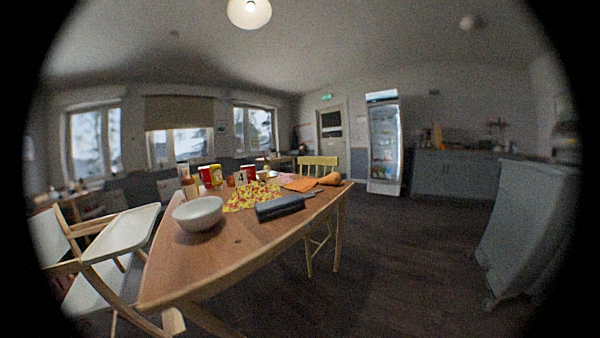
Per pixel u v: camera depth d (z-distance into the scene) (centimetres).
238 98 244.8
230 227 26.4
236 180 53.6
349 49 145.3
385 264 66.5
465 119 103.3
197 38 79.4
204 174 55.9
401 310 29.9
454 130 123.7
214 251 17.7
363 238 102.1
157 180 137.5
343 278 63.9
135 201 100.2
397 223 111.4
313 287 59.8
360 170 276.2
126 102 71.8
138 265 35.5
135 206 99.1
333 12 78.1
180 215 22.7
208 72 159.1
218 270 13.6
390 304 36.2
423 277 43.0
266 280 65.2
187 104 166.4
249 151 311.3
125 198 84.5
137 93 84.7
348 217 144.2
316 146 349.9
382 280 54.3
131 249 9.4
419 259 58.3
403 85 172.3
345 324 32.5
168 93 127.9
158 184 134.5
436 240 67.4
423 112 160.1
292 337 27.8
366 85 224.4
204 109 195.8
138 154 106.5
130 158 94.3
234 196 47.7
